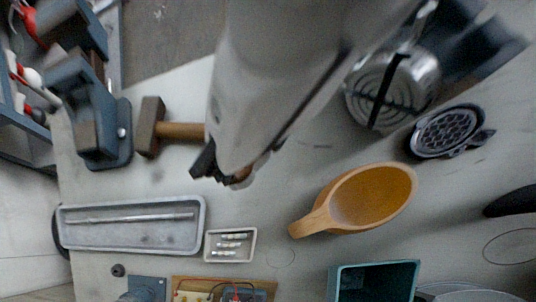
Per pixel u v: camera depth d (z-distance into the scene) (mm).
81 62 322
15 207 1052
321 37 86
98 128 399
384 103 250
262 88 113
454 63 190
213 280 459
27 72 745
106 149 418
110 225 551
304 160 337
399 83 212
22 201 1079
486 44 175
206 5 910
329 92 149
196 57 988
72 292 1207
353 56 123
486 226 279
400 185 271
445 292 288
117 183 501
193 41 972
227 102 125
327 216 295
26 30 767
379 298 327
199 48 971
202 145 394
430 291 305
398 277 294
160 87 391
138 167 464
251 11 84
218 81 123
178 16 965
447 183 281
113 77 1082
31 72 751
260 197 381
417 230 308
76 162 532
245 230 397
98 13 355
